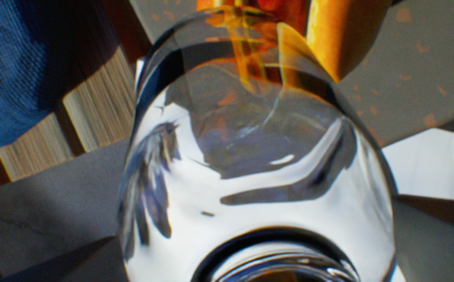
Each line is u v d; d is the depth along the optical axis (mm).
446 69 253
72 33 459
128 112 474
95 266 87
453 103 255
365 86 265
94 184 1050
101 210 1056
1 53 439
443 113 257
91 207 1062
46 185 1084
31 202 1103
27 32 433
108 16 462
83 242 1084
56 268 81
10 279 79
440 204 84
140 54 476
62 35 444
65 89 488
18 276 80
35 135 508
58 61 448
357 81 266
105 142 487
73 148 501
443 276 80
